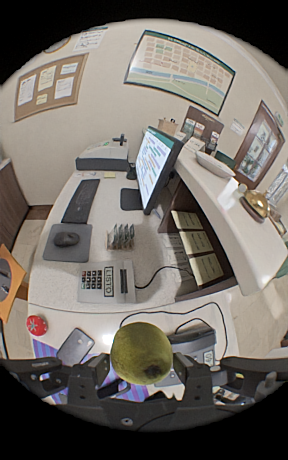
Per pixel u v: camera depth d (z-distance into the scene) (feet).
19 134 1.223
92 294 0.845
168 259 1.452
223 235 0.525
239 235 0.441
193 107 2.239
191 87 1.659
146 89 1.735
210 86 1.521
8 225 2.069
